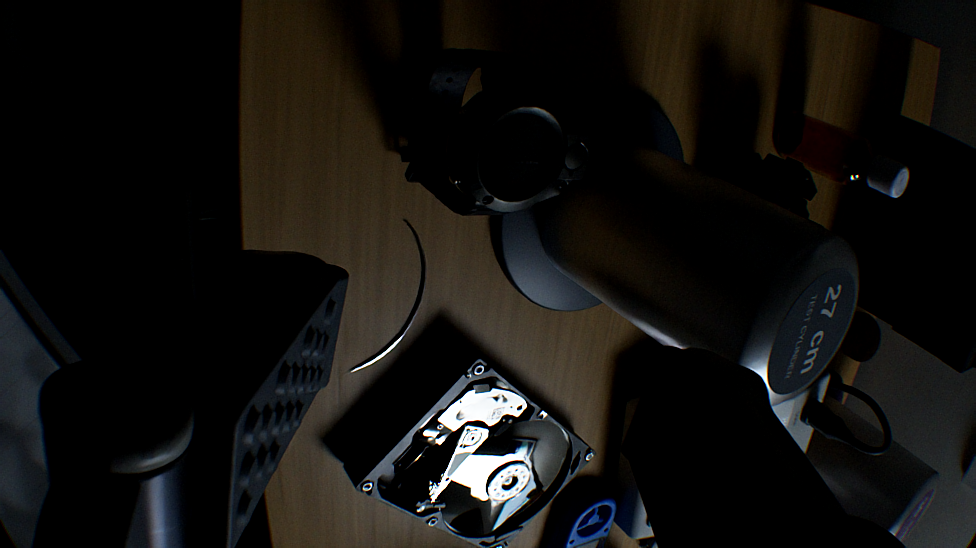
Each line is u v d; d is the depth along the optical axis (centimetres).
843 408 64.3
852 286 28.7
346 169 32.2
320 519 40.5
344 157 31.9
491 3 32.2
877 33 49.1
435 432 39.1
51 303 94.6
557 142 27.4
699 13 38.8
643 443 8.0
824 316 28.4
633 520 51.7
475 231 37.4
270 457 6.0
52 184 88.0
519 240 38.0
